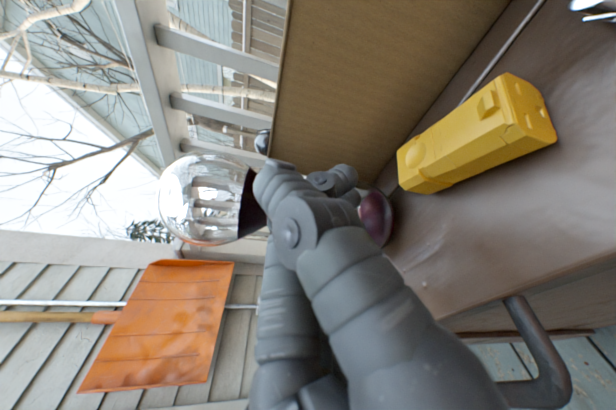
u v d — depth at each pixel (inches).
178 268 34.31
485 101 3.38
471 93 5.18
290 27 4.68
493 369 19.65
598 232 2.87
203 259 37.18
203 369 25.17
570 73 3.40
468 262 4.56
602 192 2.89
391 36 4.87
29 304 26.98
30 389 23.09
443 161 4.29
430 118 6.36
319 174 3.50
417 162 5.02
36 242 32.46
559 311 8.19
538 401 3.34
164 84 16.83
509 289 3.77
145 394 25.37
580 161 3.14
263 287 2.11
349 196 4.31
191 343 27.24
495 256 4.06
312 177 3.44
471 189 4.74
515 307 3.80
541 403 3.31
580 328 13.04
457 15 4.61
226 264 35.27
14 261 30.06
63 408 22.87
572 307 7.77
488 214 4.30
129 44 13.91
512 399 3.65
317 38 4.85
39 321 25.62
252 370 29.90
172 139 19.55
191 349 26.76
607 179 2.86
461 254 4.74
